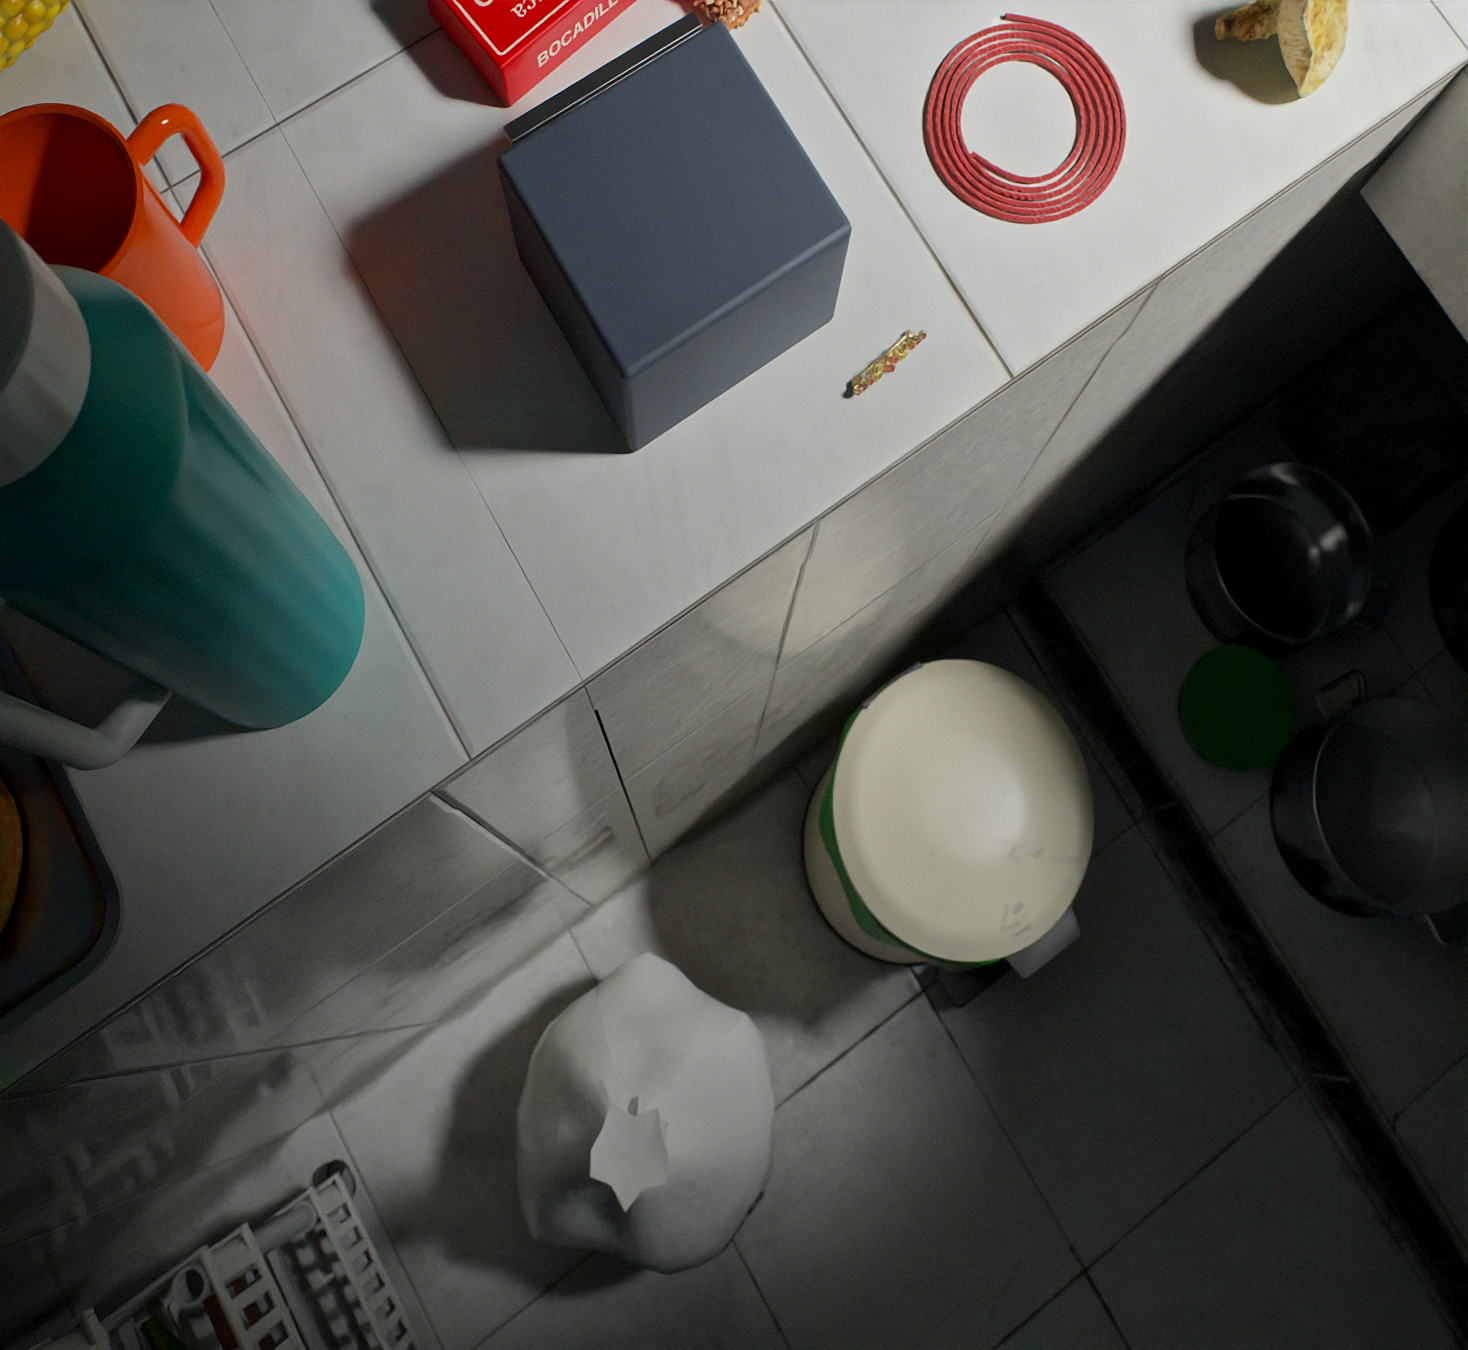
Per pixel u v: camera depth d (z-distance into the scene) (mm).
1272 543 1441
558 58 598
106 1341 751
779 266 504
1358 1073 1324
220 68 596
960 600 1199
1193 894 1455
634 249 503
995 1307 1352
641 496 560
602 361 512
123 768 525
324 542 488
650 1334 1332
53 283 311
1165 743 1390
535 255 533
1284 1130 1404
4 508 320
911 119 606
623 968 1262
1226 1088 1411
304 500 483
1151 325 688
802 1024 1405
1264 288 820
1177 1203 1383
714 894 1431
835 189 596
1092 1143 1392
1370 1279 1375
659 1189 1105
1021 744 1091
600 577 551
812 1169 1373
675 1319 1336
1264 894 1360
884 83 610
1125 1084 1407
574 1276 1340
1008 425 668
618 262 501
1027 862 1070
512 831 733
